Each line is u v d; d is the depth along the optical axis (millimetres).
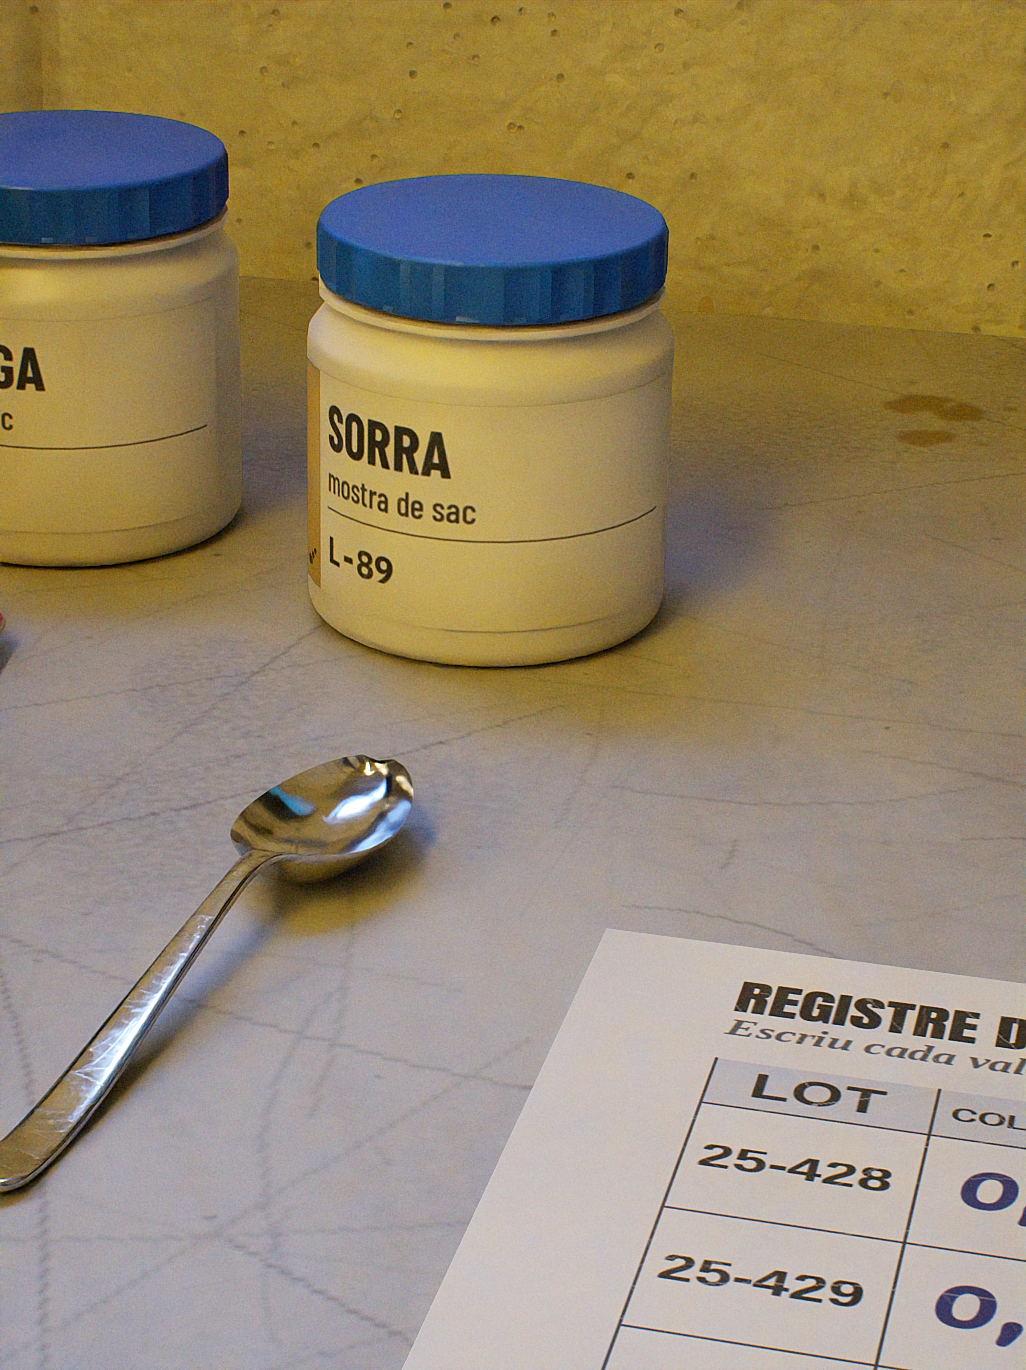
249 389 784
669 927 525
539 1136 461
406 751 587
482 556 611
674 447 750
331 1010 497
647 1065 481
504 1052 486
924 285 866
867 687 620
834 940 522
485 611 615
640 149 867
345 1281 428
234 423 684
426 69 871
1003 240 857
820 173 860
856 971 510
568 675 622
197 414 667
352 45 873
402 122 878
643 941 518
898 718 606
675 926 525
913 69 844
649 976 507
